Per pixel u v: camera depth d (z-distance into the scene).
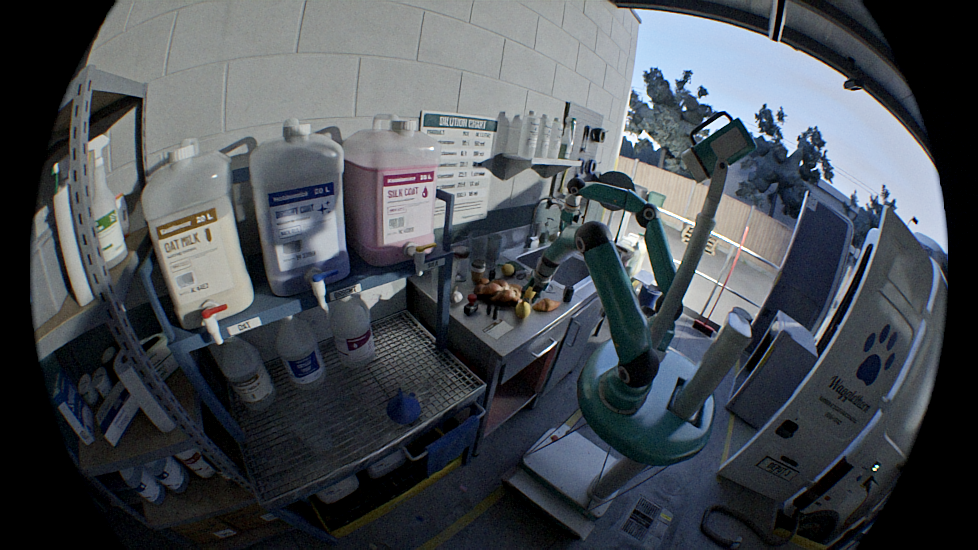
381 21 0.686
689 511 1.007
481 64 1.054
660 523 0.985
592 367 0.850
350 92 0.763
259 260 0.718
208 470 0.502
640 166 9.432
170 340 0.355
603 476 0.993
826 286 1.430
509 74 1.183
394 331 1.234
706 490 1.107
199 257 0.394
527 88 1.307
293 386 0.820
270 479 0.530
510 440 1.520
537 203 1.620
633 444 0.610
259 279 0.638
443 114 1.054
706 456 1.343
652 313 2.860
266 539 0.613
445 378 1.052
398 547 0.865
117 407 0.199
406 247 0.802
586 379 0.810
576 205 1.051
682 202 8.662
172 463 0.381
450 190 1.267
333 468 0.643
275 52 0.514
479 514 1.094
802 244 1.632
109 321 0.164
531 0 1.013
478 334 1.035
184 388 0.451
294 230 0.555
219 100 0.461
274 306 0.562
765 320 2.082
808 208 1.502
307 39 0.561
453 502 1.138
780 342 1.318
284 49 0.529
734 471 1.094
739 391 1.613
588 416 0.726
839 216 1.198
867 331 0.441
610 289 0.621
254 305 0.547
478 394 0.992
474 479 1.273
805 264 1.631
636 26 1.757
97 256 0.130
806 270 1.627
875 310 0.397
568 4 1.169
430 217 0.841
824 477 0.499
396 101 0.897
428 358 1.091
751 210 6.717
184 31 0.233
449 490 1.196
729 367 0.563
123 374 0.208
